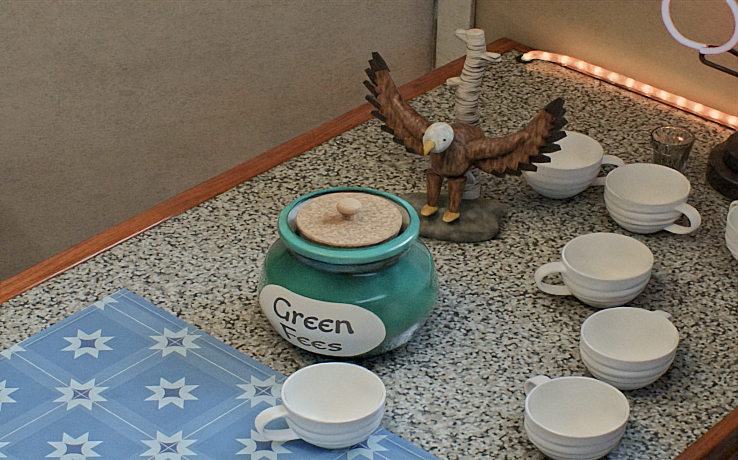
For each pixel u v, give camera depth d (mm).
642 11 2036
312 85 2292
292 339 1581
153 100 2218
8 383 1568
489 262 1759
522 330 1655
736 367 1604
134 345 1624
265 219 1826
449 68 2134
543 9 2146
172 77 2204
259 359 1610
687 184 1792
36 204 2264
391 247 1520
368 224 1548
